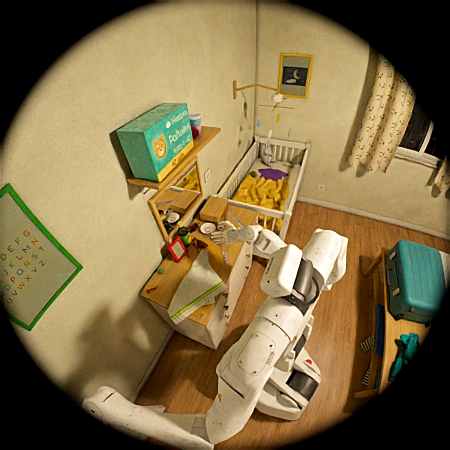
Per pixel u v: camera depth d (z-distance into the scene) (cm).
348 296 188.5
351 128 196.2
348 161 207.0
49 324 66.8
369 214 253.6
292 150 235.0
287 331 42.8
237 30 136.2
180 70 97.0
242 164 212.9
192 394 143.1
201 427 45.3
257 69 193.9
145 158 75.5
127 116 77.7
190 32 93.3
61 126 55.8
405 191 212.9
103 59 59.9
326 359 153.3
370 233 239.3
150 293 115.0
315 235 62.5
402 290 124.2
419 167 188.1
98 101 64.4
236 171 200.8
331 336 165.4
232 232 105.4
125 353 117.5
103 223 81.8
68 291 72.8
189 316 105.0
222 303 129.6
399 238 230.5
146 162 76.9
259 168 239.2
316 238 60.1
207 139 108.1
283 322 43.4
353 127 194.7
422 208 215.1
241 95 178.9
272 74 191.9
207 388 145.8
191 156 97.6
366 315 174.0
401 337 112.4
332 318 175.9
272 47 174.1
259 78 199.5
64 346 74.6
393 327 125.1
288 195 203.1
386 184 218.5
